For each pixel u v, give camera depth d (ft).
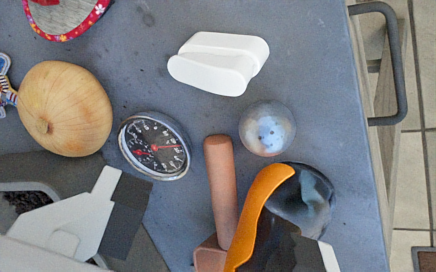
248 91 1.105
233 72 0.876
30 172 1.370
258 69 0.957
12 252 0.231
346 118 1.045
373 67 3.059
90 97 1.151
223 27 1.023
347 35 0.927
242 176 1.291
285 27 0.966
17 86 1.433
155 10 1.064
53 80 1.132
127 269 1.488
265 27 0.984
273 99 1.091
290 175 1.108
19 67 1.373
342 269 1.372
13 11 1.240
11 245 0.236
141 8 1.075
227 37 1.001
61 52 1.266
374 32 3.634
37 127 1.156
